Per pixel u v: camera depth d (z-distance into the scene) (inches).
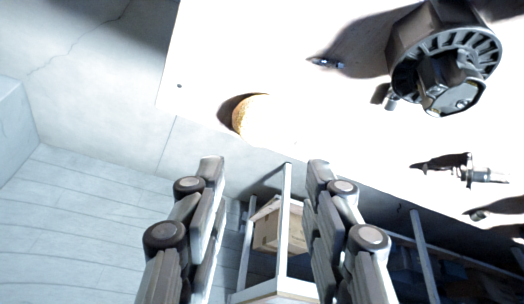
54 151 77.27
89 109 64.66
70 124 69.71
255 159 74.38
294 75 11.65
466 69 7.69
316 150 15.50
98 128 69.95
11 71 57.95
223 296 77.35
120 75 55.80
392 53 9.45
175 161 78.68
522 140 13.47
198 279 4.80
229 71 11.80
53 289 63.72
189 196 5.08
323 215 5.16
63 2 45.27
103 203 75.99
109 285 67.81
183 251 4.18
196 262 4.59
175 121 65.16
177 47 11.14
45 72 57.11
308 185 6.53
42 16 47.65
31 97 63.34
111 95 60.43
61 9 46.22
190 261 5.15
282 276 57.17
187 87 12.73
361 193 83.04
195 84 12.55
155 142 72.41
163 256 3.80
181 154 75.67
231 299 75.97
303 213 7.01
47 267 65.00
